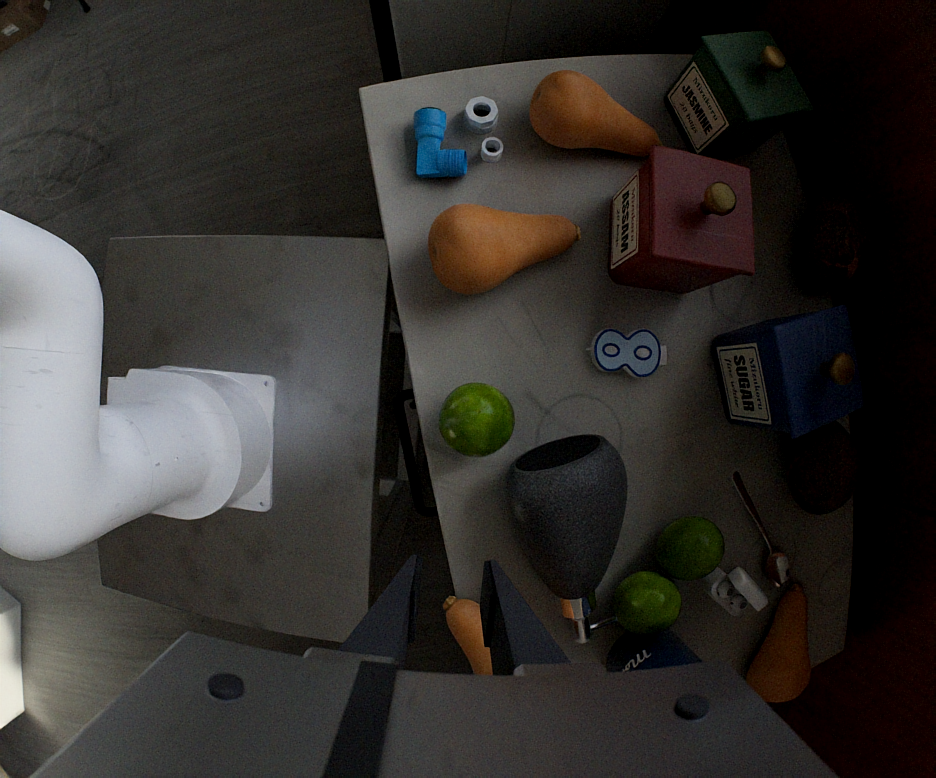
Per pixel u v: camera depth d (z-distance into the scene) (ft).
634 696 0.223
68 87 4.192
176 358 1.487
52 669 3.918
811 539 1.268
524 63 1.341
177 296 1.495
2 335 0.561
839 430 1.104
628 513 1.285
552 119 1.156
